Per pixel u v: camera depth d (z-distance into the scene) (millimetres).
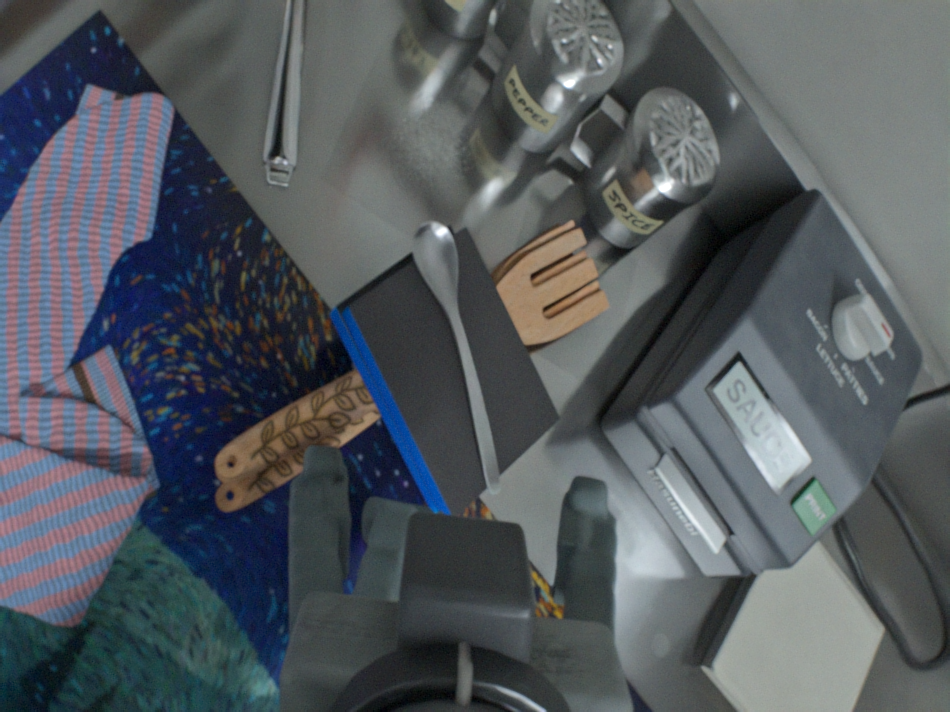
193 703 426
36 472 408
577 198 581
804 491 447
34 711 397
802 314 456
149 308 463
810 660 542
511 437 461
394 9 565
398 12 565
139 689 418
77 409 428
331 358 494
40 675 402
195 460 454
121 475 414
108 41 487
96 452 428
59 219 442
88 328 449
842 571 594
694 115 513
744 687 520
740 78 528
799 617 546
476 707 153
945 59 420
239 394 471
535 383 478
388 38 558
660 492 521
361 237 520
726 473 457
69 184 452
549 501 525
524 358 478
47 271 443
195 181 488
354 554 473
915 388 553
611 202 547
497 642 164
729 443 453
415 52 562
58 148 456
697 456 468
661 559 543
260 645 445
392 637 183
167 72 500
